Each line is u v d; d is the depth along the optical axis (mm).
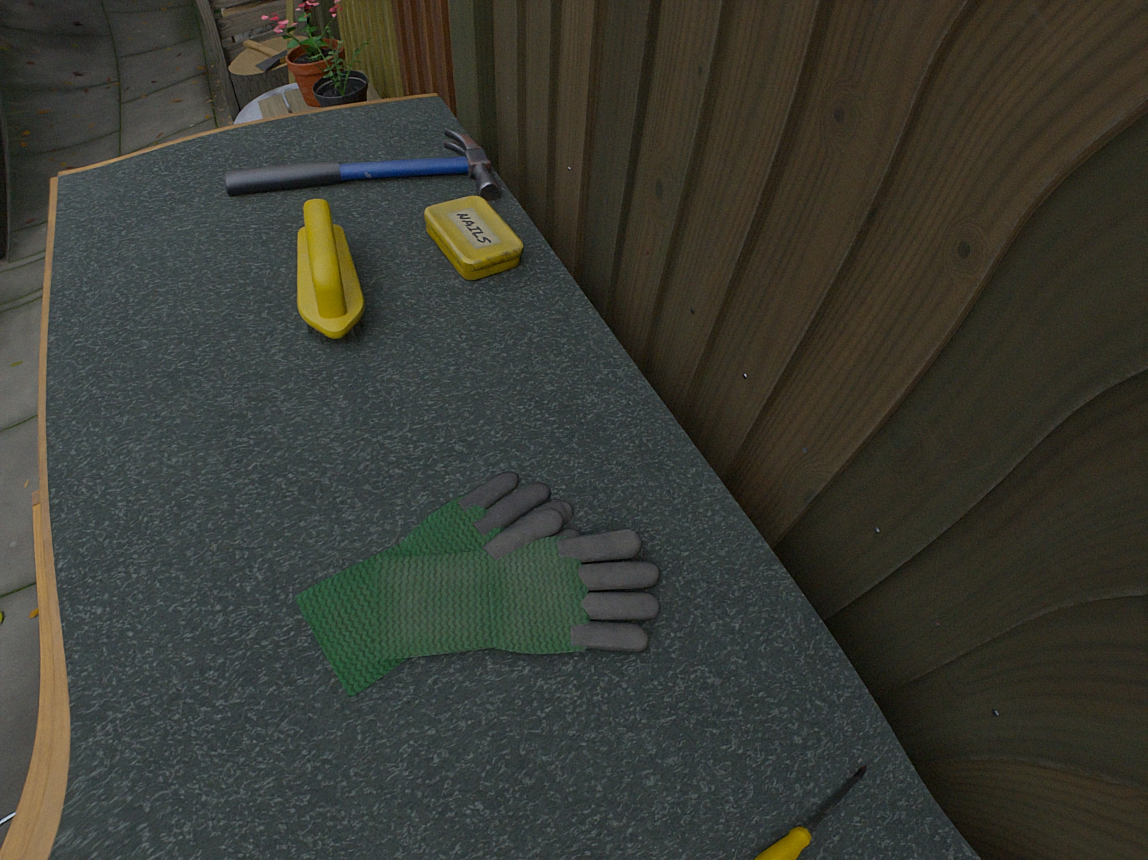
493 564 485
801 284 510
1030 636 401
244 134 807
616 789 413
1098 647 360
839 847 397
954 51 310
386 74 1552
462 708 432
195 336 592
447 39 1068
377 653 437
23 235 2226
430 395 590
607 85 671
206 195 720
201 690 409
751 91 477
